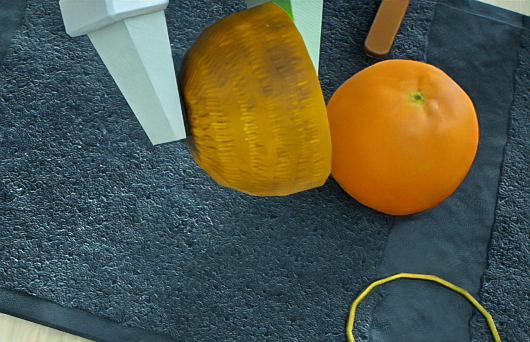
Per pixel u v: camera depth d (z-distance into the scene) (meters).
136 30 0.423
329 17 0.703
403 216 0.645
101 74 0.665
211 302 0.608
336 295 0.618
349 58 0.690
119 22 0.423
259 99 0.418
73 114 0.651
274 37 0.421
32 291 0.599
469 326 0.618
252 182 0.432
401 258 0.632
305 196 0.644
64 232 0.617
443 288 0.627
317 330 0.607
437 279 0.627
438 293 0.625
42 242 0.613
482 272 0.634
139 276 0.610
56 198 0.626
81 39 0.675
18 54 0.665
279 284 0.617
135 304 0.602
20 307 0.594
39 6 0.682
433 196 0.618
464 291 0.626
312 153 0.425
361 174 0.614
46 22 0.678
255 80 0.418
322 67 0.685
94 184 0.632
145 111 0.440
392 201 0.618
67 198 0.626
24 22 0.676
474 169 0.664
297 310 0.611
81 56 0.670
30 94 0.654
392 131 0.605
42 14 0.680
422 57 0.697
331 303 0.615
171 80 0.429
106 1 0.415
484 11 0.719
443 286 0.628
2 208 0.619
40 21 0.678
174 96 0.431
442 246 0.639
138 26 0.423
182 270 0.614
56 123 0.647
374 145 0.607
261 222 0.633
